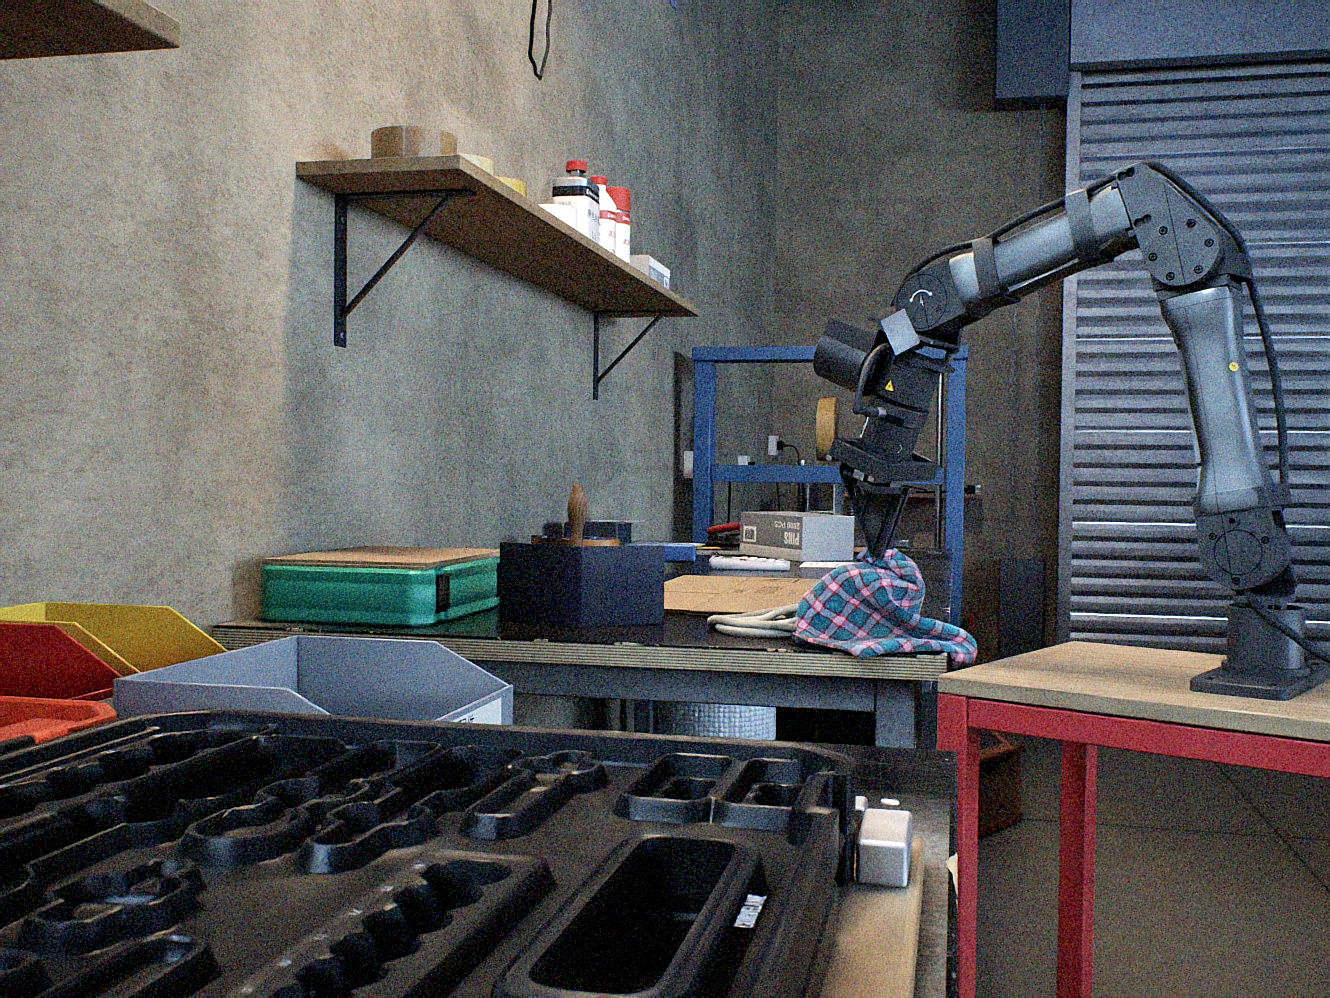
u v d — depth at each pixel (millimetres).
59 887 372
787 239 5804
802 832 446
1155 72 5426
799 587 1918
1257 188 5346
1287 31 5145
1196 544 5395
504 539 2395
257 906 380
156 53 1338
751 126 5097
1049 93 5350
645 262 2702
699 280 4138
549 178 2618
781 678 1328
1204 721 997
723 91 4492
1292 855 3358
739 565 2347
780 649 1297
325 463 1712
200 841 423
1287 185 5319
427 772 538
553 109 2636
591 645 1341
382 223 1867
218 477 1464
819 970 389
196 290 1416
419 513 2014
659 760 546
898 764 787
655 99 3505
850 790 501
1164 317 1140
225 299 1472
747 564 2345
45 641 815
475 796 496
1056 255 1195
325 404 1709
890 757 806
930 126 5655
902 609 1296
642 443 3429
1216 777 4225
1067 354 5467
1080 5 5315
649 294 2665
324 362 1704
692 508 4092
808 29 5763
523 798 501
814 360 1345
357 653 885
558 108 2668
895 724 1303
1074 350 5460
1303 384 5301
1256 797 3966
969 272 1241
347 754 550
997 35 5391
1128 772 4281
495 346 2331
